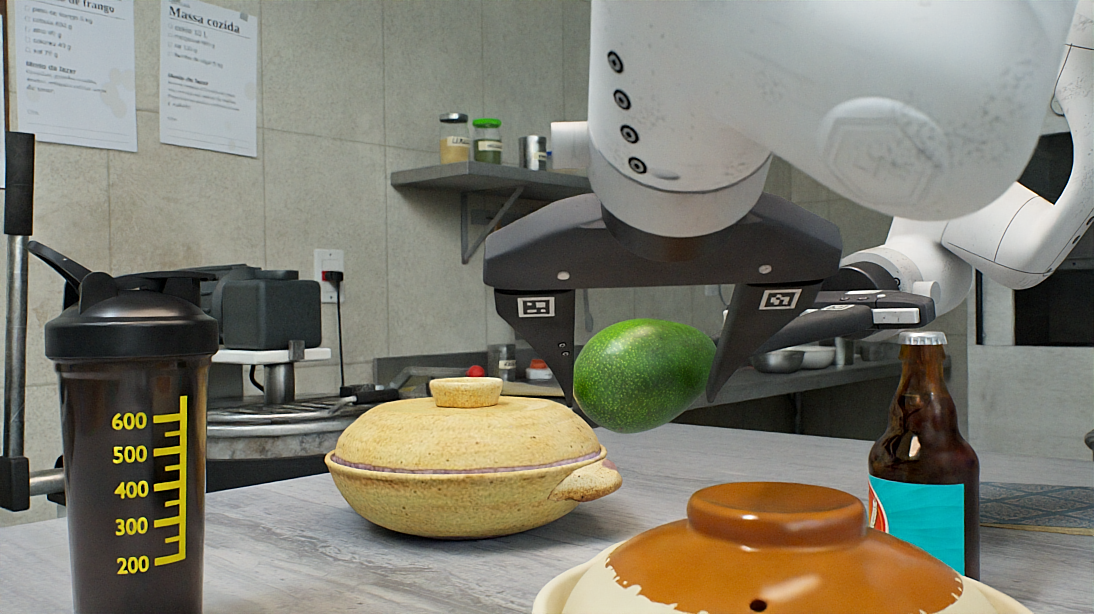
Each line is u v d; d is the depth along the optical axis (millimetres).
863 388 3593
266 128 2028
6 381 1236
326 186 2141
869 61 260
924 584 378
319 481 1155
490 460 791
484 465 789
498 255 443
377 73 2248
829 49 265
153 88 1844
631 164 355
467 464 788
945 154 261
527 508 809
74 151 1734
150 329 553
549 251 434
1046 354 2471
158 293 587
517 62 2605
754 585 369
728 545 397
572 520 929
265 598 694
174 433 571
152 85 1843
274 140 2042
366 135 2224
